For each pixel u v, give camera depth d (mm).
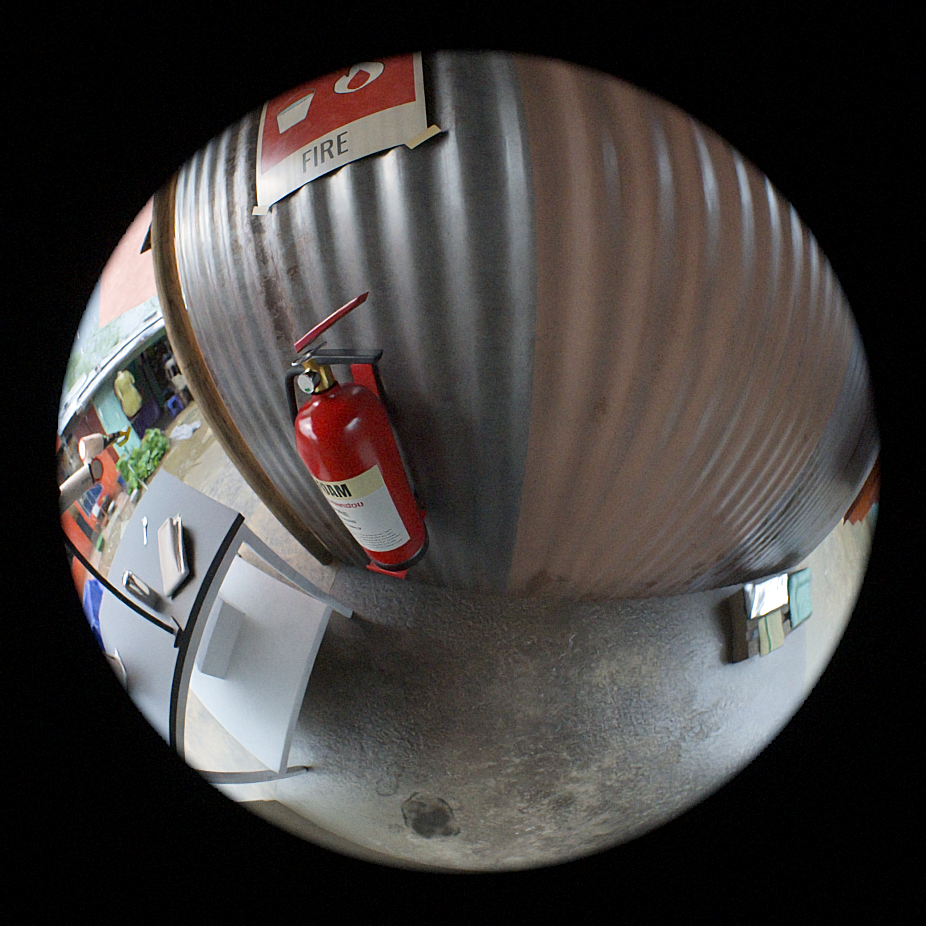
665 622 826
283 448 601
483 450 479
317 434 294
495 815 284
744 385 255
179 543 356
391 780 426
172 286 237
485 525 653
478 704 720
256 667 576
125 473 1605
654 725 477
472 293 293
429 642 924
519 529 641
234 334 366
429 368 382
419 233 241
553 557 736
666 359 293
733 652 555
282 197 173
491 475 524
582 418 393
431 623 986
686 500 471
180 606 268
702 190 87
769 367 211
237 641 635
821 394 153
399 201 207
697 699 478
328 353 271
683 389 311
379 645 908
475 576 937
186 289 268
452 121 110
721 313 207
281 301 324
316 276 287
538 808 290
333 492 352
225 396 515
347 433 306
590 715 613
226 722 307
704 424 338
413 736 610
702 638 697
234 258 241
